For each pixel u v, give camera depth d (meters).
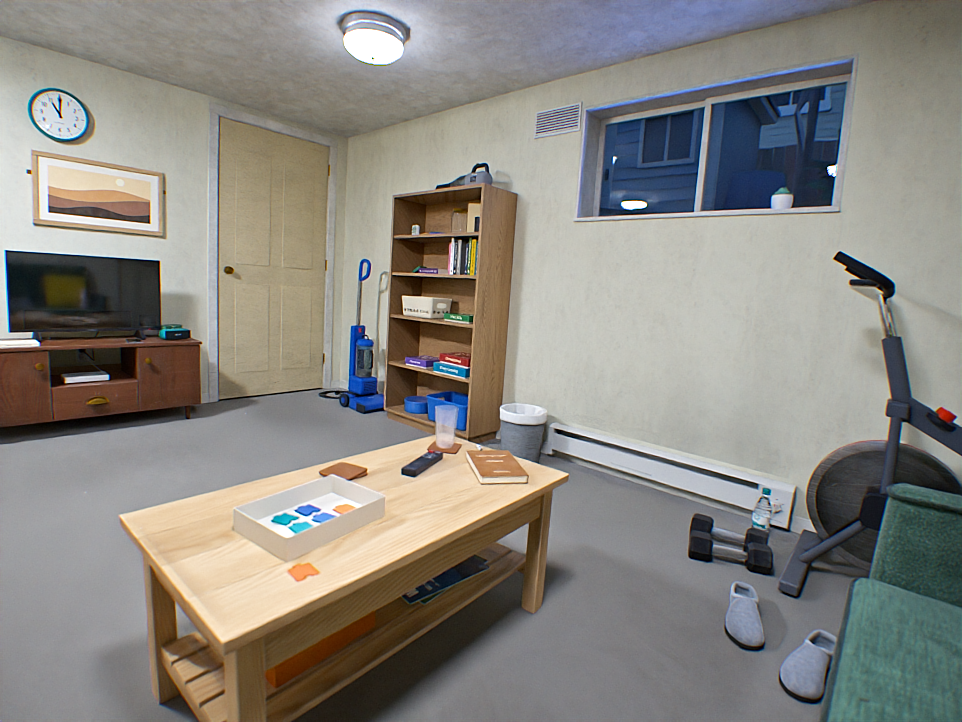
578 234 2.607
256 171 3.456
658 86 2.270
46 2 2.045
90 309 2.684
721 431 2.180
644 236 2.366
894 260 1.732
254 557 0.849
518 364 2.930
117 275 2.759
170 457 2.362
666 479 2.291
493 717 1.029
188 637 1.005
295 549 0.853
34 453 2.263
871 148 1.753
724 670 1.200
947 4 1.571
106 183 2.800
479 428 2.896
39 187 2.572
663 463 2.364
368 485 1.197
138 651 1.126
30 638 1.126
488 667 1.173
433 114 3.286
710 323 2.185
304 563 0.844
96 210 2.784
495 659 1.201
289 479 1.197
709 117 2.257
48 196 2.608
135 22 2.219
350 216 3.999
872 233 1.771
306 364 3.976
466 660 1.191
